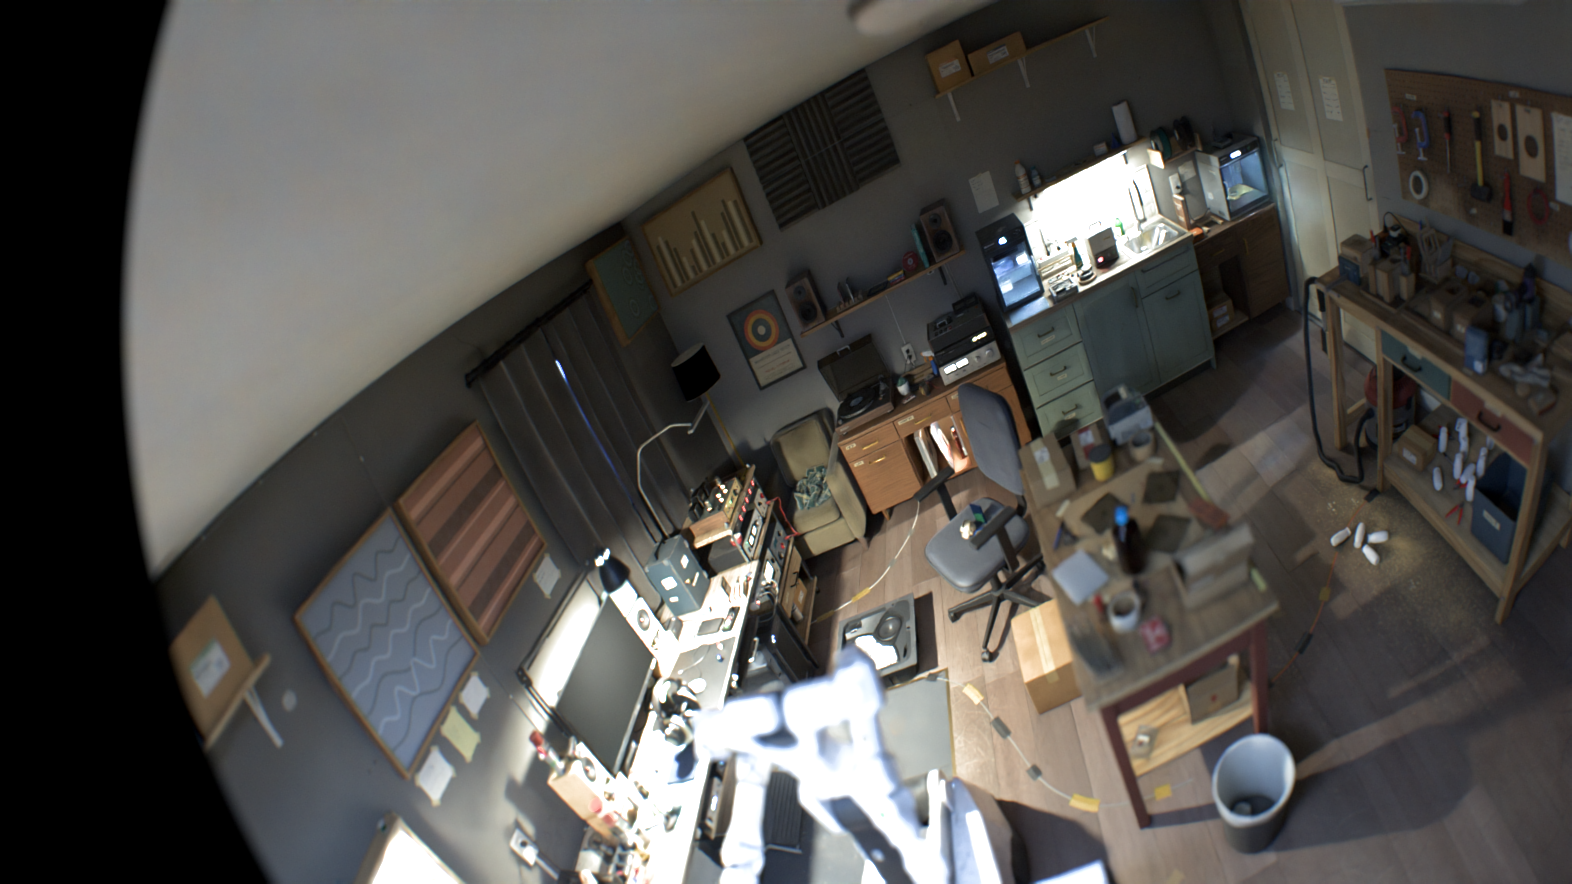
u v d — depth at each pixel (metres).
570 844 1.581
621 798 1.706
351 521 1.237
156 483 0.244
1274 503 2.639
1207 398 3.594
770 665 2.831
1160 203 3.996
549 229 1.739
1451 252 1.951
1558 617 1.180
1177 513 1.819
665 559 2.680
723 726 1.207
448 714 1.350
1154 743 1.723
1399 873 1.016
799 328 4.131
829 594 3.722
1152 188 3.963
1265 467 2.864
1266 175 3.627
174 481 0.308
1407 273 1.873
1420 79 1.822
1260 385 3.413
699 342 4.123
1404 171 2.147
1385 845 1.126
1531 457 1.169
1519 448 1.224
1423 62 1.785
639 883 1.407
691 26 0.766
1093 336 3.654
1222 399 3.507
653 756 1.971
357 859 0.707
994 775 2.188
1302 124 3.047
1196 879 1.438
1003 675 2.634
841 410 4.019
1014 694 2.512
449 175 0.582
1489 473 1.567
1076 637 1.496
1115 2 3.587
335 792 0.757
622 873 1.446
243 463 0.647
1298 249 3.599
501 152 0.674
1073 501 2.124
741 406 4.281
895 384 4.252
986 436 2.815
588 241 3.365
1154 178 3.943
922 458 4.359
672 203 3.827
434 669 1.336
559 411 2.615
